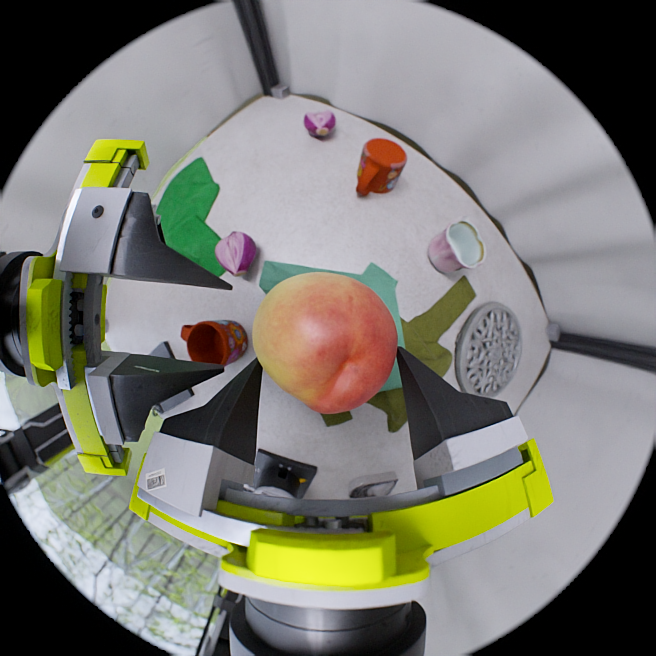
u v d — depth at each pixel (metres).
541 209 0.158
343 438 0.355
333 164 0.288
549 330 0.296
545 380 0.305
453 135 0.181
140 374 0.060
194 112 0.185
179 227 0.285
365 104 0.219
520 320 0.311
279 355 0.078
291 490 0.307
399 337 0.299
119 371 0.054
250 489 0.389
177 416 0.068
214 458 0.054
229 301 0.328
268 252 0.315
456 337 0.322
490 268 0.301
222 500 0.050
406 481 0.369
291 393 0.092
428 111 0.169
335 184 0.295
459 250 0.281
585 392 0.158
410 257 0.309
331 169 0.290
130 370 0.059
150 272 0.057
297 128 0.273
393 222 0.301
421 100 0.152
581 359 0.198
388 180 0.248
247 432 0.082
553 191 0.105
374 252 0.310
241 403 0.082
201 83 0.121
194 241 0.306
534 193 0.144
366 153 0.209
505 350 0.299
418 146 0.394
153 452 0.051
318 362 0.075
